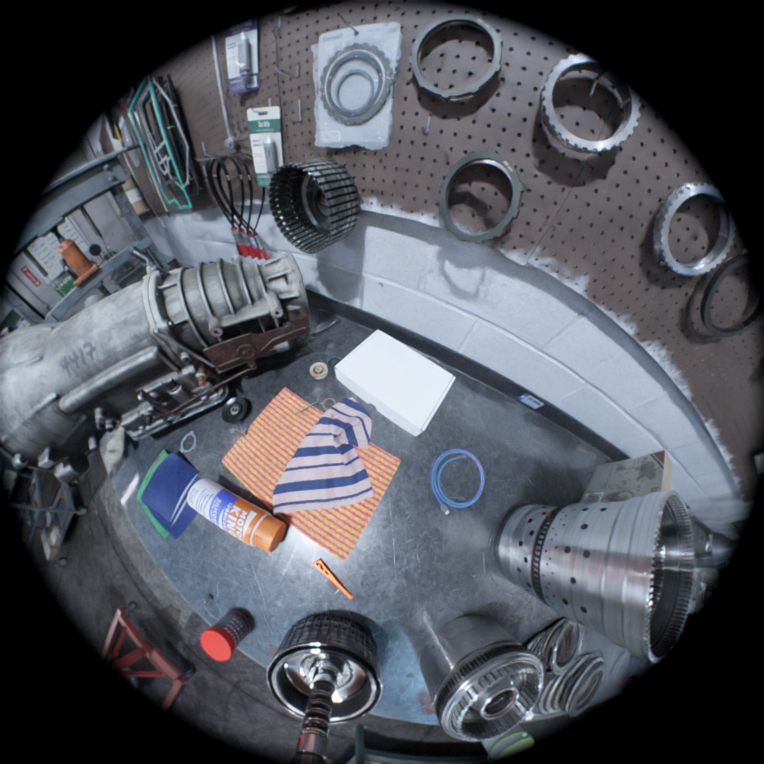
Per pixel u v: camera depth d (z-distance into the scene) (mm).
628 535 108
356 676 155
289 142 229
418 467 452
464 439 501
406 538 364
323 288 641
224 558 283
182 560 250
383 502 402
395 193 278
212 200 420
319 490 393
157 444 379
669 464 216
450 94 98
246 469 397
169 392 324
